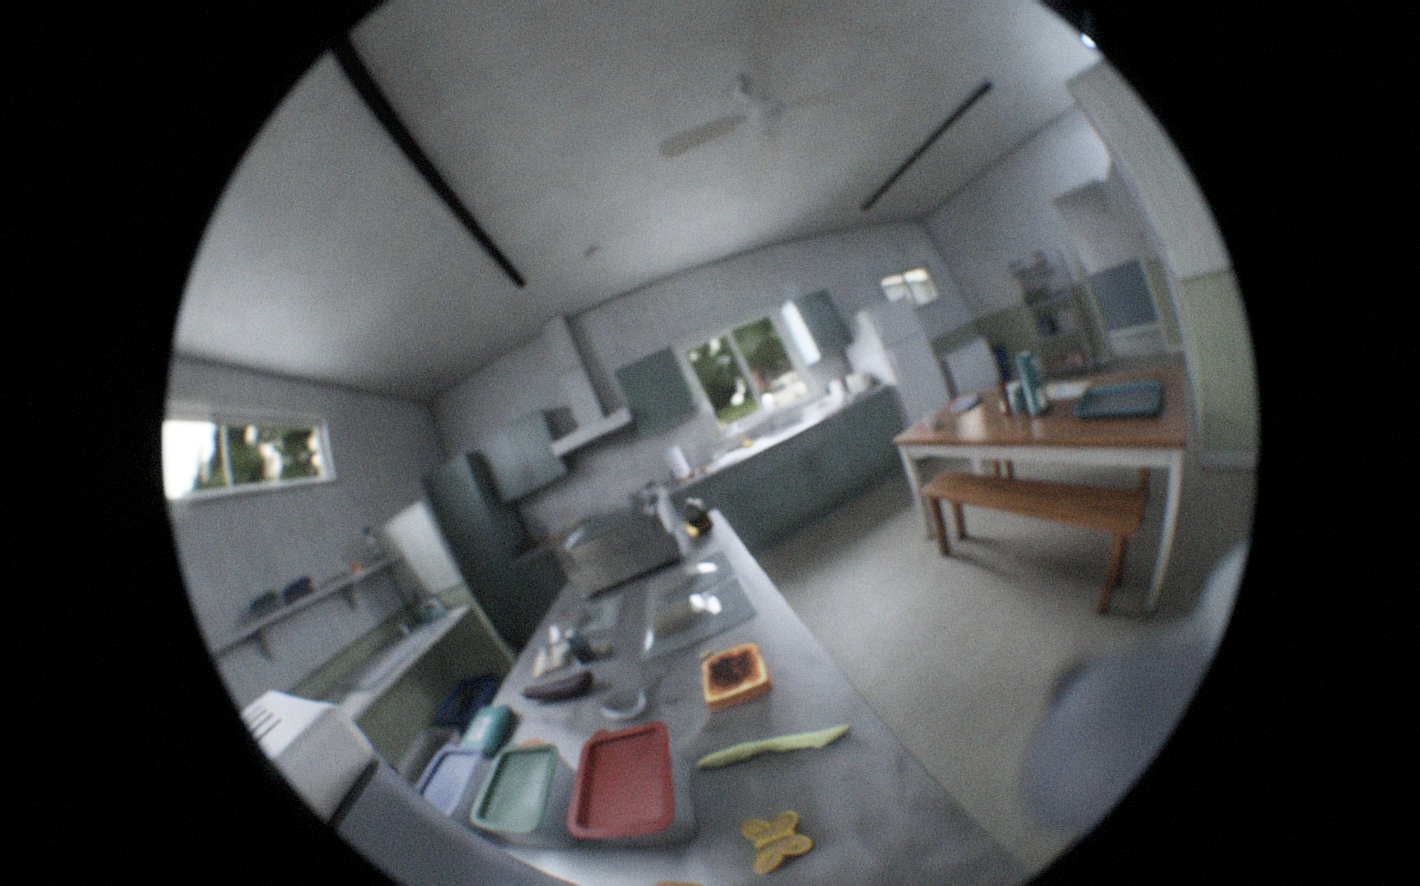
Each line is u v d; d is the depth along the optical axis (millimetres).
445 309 1805
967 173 2415
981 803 263
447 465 2434
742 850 145
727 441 3387
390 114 316
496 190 1155
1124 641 306
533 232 1662
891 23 499
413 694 1084
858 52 798
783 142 1674
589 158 1288
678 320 3330
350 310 1068
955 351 3273
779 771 253
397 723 784
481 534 2487
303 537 814
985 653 836
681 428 3322
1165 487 496
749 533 2835
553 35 438
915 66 834
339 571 1033
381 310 1305
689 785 264
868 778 193
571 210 1654
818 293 3206
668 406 2991
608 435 3154
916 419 2969
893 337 2939
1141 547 494
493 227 1406
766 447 2809
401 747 666
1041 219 1990
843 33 656
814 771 234
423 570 1570
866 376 3188
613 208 1835
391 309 1375
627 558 1106
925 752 598
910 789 152
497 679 1626
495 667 1630
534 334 3062
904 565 1746
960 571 1390
